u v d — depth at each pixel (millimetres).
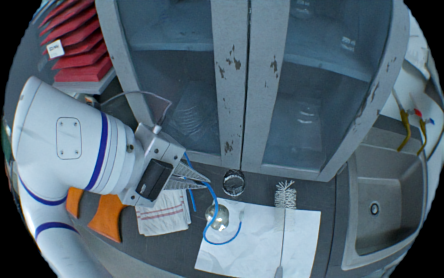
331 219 466
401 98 589
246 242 453
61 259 85
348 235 421
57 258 82
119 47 322
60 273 65
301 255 414
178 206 505
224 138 473
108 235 438
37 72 553
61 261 83
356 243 566
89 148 166
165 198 522
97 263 129
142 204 272
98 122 184
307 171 512
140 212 494
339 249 403
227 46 288
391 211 609
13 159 99
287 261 409
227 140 477
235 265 414
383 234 548
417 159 549
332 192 517
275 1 214
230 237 463
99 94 391
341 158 434
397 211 596
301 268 389
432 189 499
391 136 618
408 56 371
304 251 420
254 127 420
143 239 453
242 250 439
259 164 530
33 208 107
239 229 469
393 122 667
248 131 434
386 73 231
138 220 482
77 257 108
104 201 503
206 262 420
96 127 179
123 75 379
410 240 286
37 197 117
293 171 524
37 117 112
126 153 209
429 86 406
